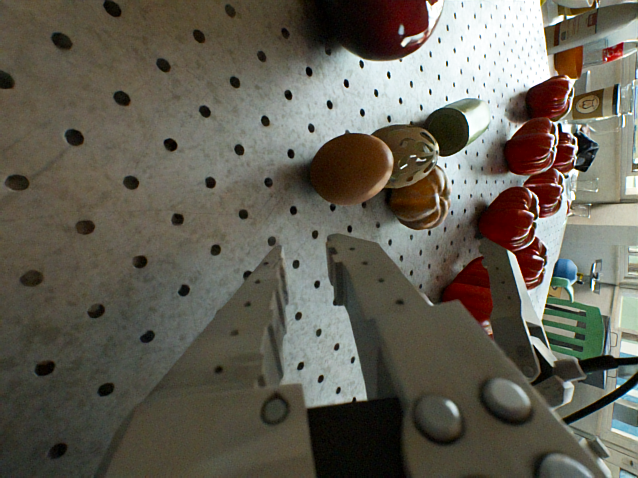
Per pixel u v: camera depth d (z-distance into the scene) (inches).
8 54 4.21
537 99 19.60
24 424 4.55
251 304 3.10
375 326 2.20
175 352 5.98
